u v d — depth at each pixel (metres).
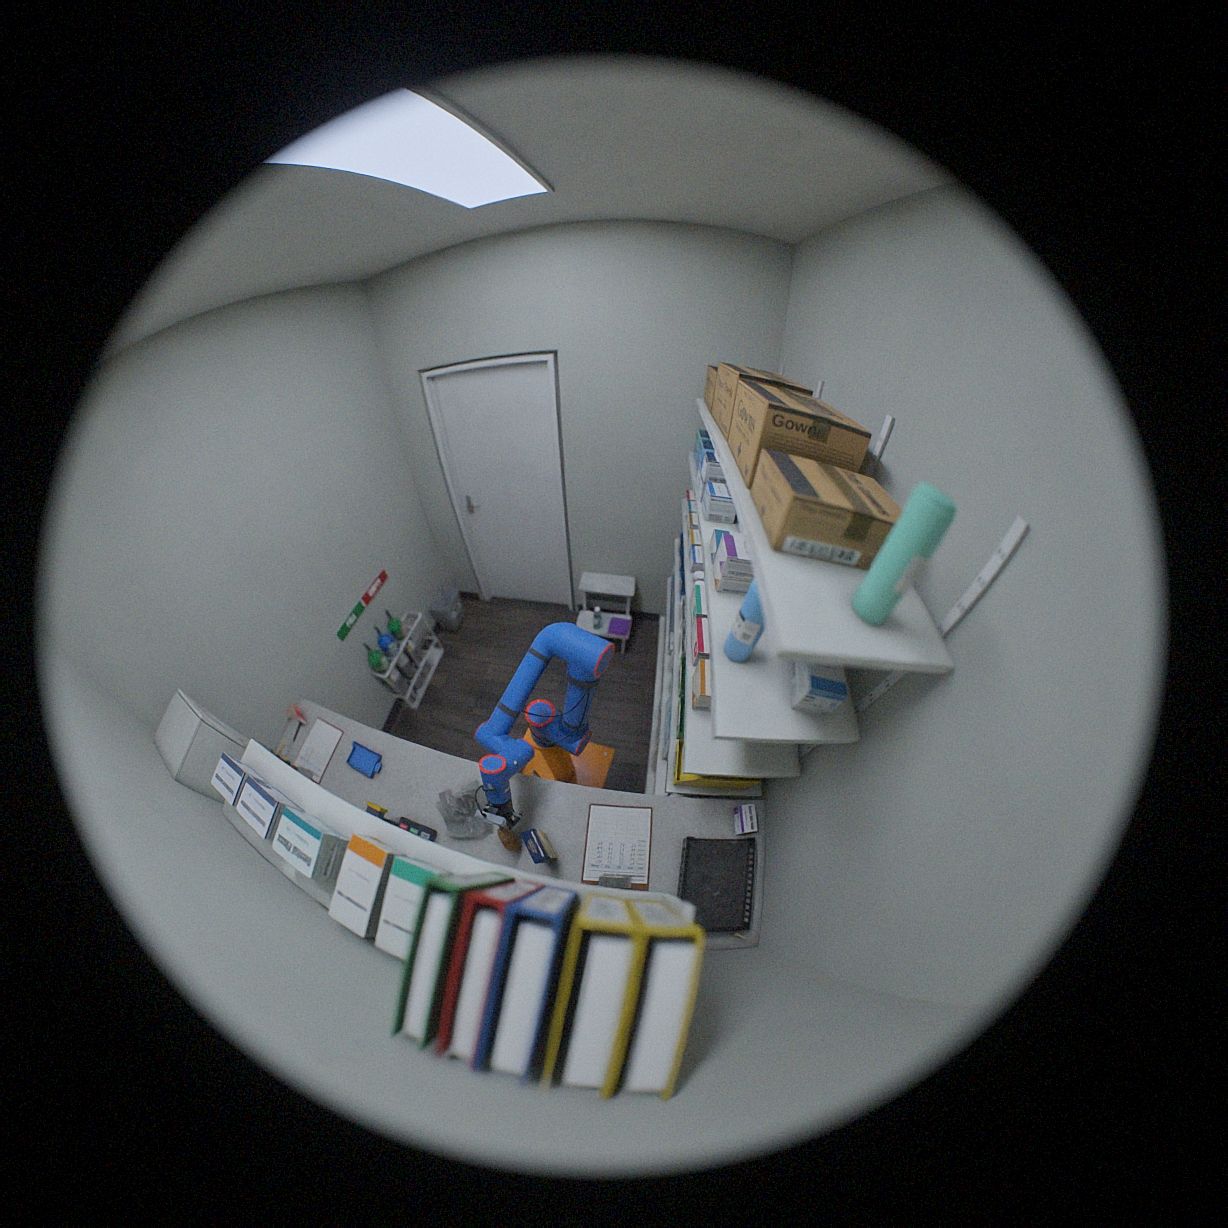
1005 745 0.219
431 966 0.194
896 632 0.413
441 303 1.121
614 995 0.190
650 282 1.013
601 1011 0.175
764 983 0.385
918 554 0.310
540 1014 0.177
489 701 2.310
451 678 2.430
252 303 0.420
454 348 1.339
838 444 0.551
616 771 1.984
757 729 0.645
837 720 0.641
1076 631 0.119
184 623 0.608
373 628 1.897
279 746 1.084
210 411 0.512
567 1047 0.186
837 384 0.733
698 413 1.505
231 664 0.857
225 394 0.547
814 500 0.446
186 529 0.569
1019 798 0.159
